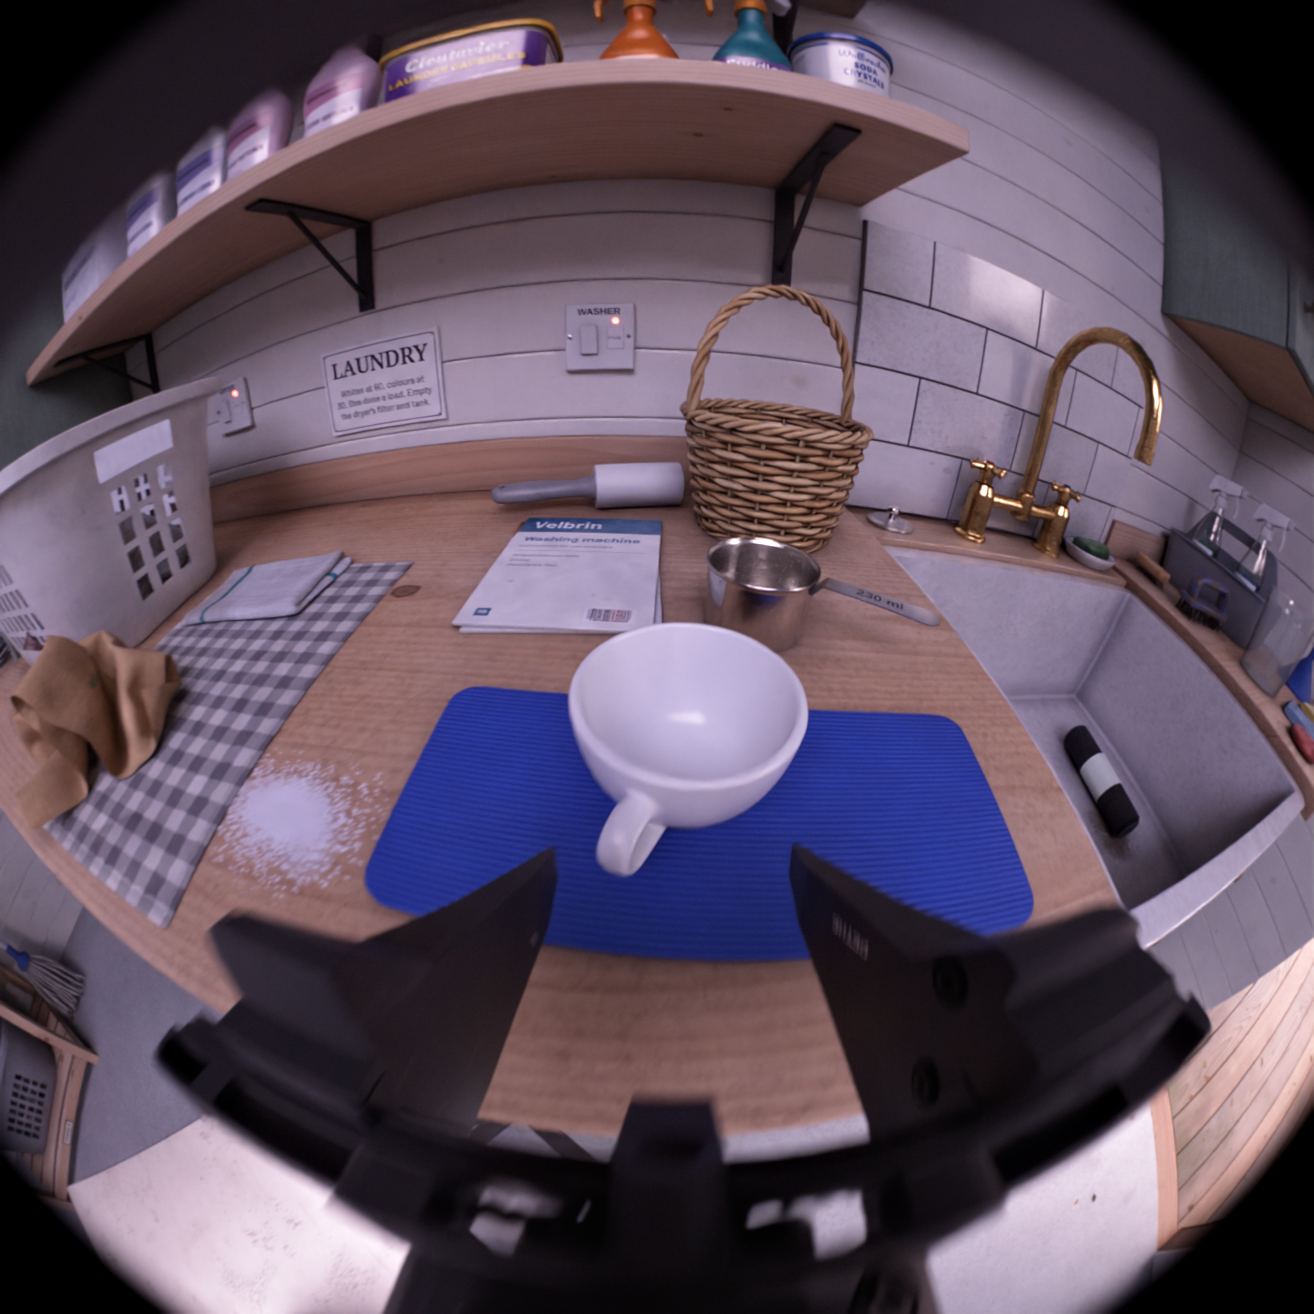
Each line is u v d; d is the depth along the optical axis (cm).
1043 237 30.2
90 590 22.7
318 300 42.3
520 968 8.6
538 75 14.9
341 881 16.5
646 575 37.9
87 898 10.7
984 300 38.4
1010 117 18.5
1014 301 37.2
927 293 39.8
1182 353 31.1
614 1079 11.4
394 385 51.1
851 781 21.4
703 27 19.5
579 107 19.0
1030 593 51.4
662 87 16.2
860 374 48.1
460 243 40.2
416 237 39.0
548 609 33.5
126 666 20.4
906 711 26.0
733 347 48.9
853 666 29.6
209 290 35.1
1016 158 23.2
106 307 18.8
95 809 15.2
